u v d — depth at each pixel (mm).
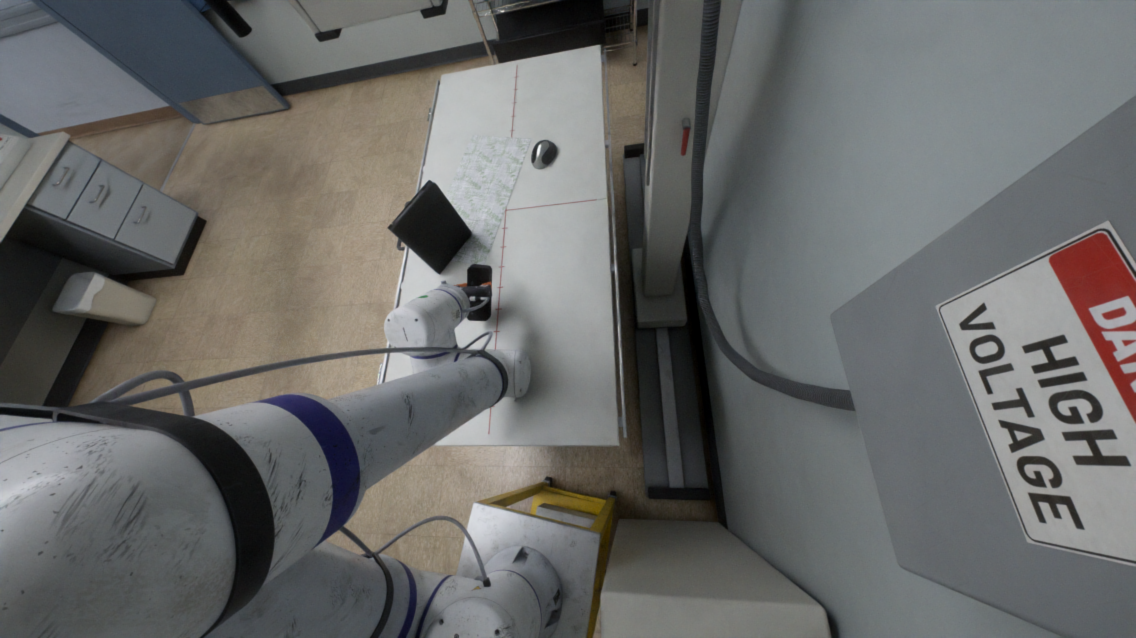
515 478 1664
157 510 173
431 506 1687
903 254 432
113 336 2466
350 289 2233
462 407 493
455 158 1339
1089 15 251
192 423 219
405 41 2720
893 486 332
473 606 566
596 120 1278
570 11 2417
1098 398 182
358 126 2789
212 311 2380
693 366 1696
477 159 1314
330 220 2479
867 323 355
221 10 539
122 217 2205
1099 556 185
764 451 932
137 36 2498
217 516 192
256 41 2721
